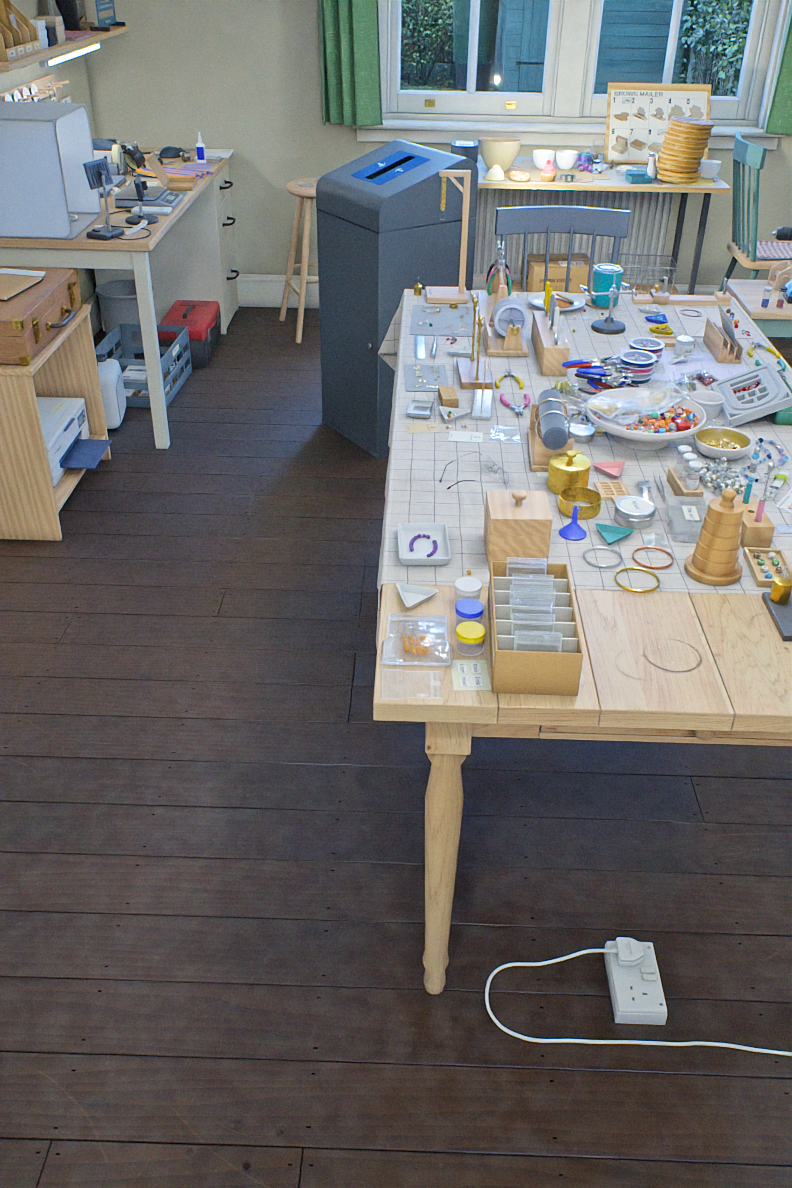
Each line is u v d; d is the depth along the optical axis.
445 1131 1.665
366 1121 1.676
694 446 2.107
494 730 1.523
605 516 1.848
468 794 2.311
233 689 2.614
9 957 1.929
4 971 1.904
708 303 2.903
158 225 3.575
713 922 2.024
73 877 2.092
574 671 1.390
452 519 1.829
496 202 4.865
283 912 2.026
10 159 3.270
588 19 4.600
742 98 4.770
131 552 3.175
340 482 3.601
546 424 1.966
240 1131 1.659
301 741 2.451
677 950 1.967
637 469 2.012
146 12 4.564
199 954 1.941
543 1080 1.741
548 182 4.251
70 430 3.433
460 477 1.970
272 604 2.945
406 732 2.485
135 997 1.861
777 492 1.939
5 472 3.101
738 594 1.639
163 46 4.634
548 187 4.232
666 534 1.796
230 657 2.728
